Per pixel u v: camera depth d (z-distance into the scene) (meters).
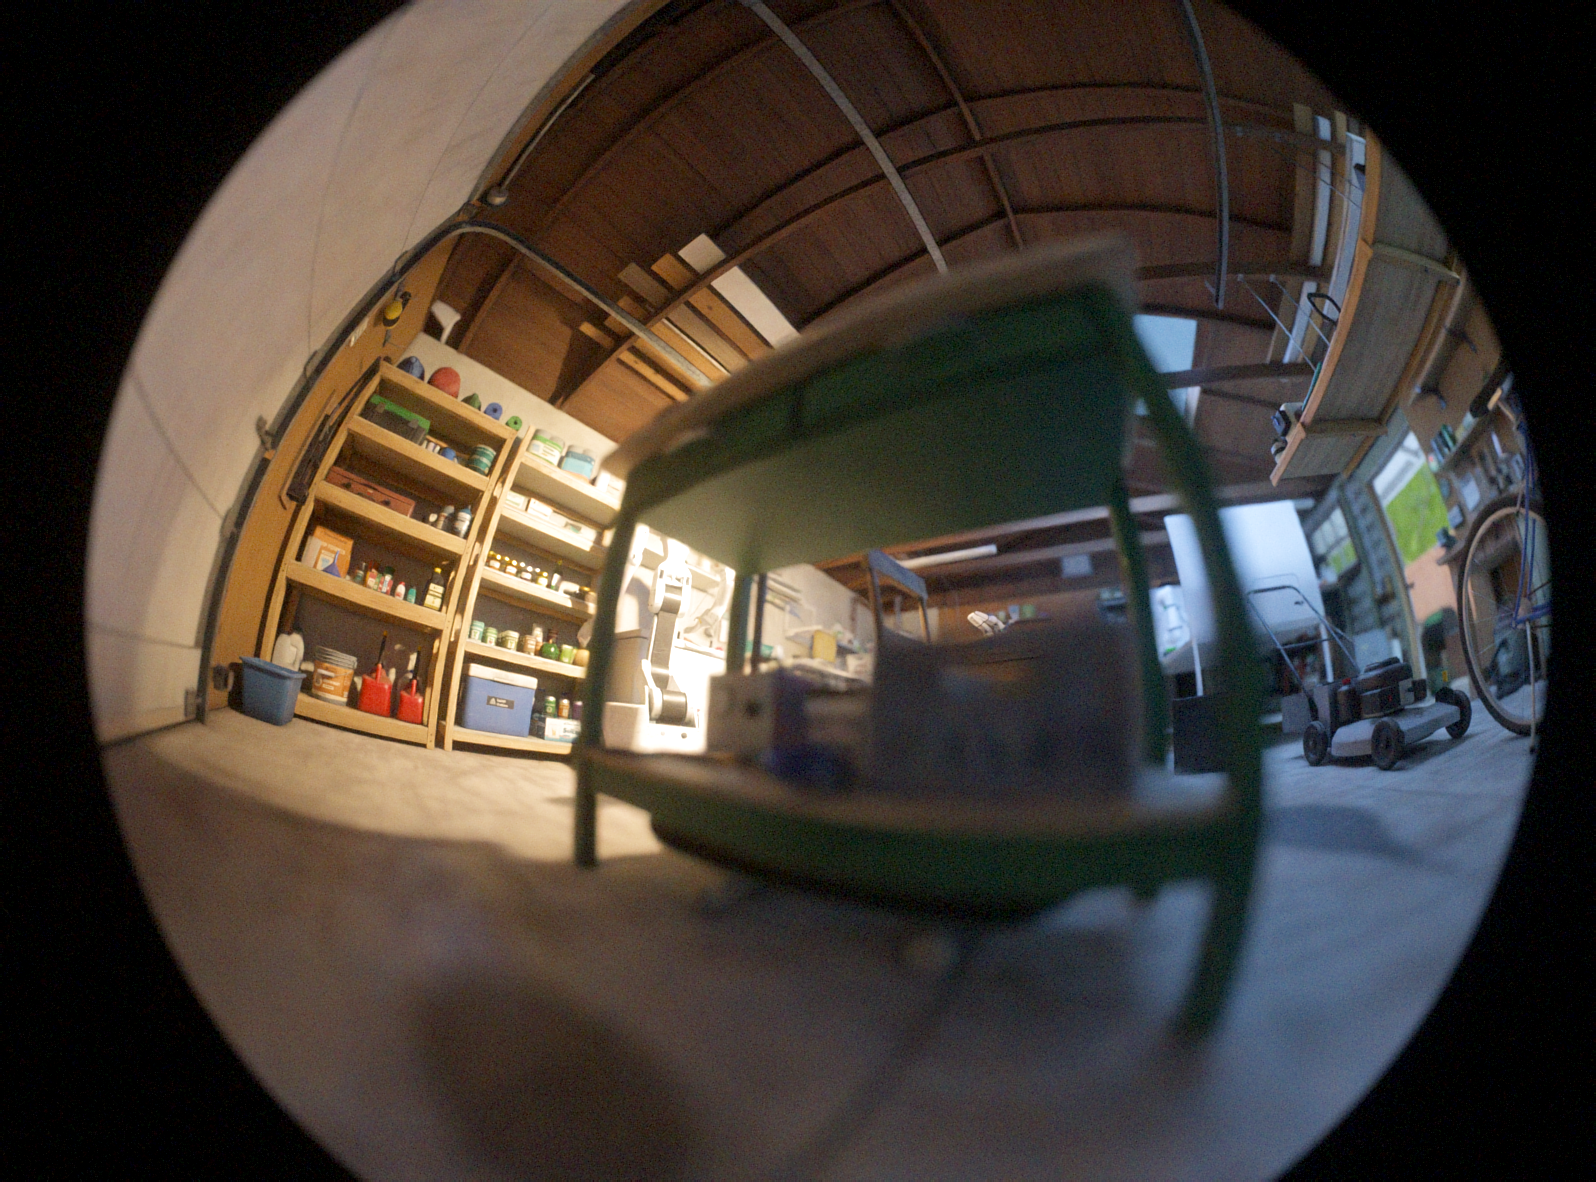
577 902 0.469
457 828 0.589
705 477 0.699
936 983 0.345
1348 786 0.445
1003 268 0.386
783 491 0.722
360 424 1.003
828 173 1.518
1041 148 1.171
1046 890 0.269
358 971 0.110
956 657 0.388
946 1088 0.169
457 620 1.764
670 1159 0.085
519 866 0.530
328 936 0.116
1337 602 2.001
